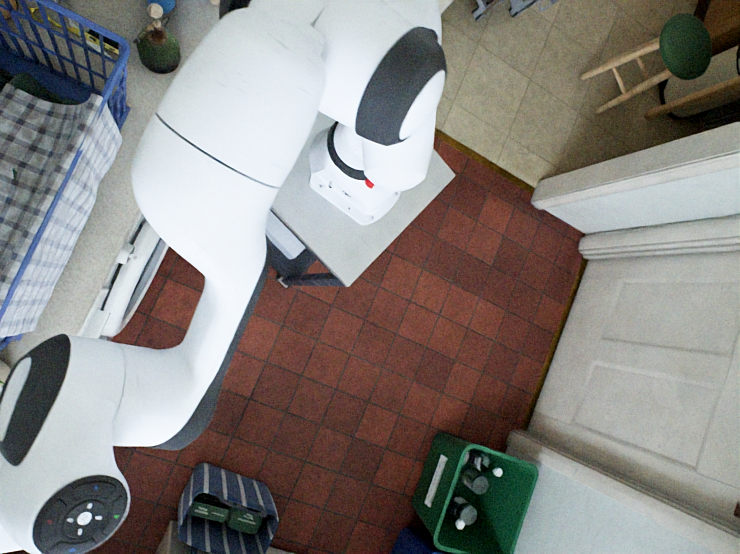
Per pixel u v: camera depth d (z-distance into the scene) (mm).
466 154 2198
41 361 415
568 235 2376
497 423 2245
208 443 1846
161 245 1526
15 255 672
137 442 472
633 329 2004
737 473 1447
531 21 2314
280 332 1933
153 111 950
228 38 345
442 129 2163
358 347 2035
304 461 1961
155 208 369
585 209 2163
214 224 380
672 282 1933
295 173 1052
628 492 1638
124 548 1753
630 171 1783
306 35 388
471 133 2209
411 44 400
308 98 371
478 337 2215
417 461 2117
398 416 2090
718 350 1660
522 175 2294
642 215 2010
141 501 1772
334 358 2002
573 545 1751
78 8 910
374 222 1108
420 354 2124
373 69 401
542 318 2326
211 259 404
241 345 1886
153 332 1787
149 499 1780
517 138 2286
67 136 809
